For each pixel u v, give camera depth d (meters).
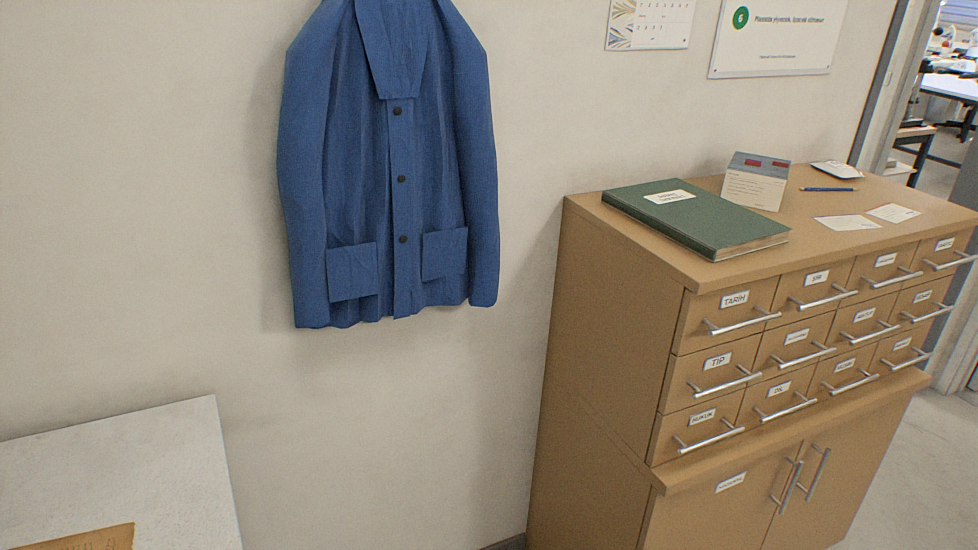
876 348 1.462
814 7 1.434
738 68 1.413
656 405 1.188
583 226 1.307
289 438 1.320
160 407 1.121
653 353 1.170
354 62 0.963
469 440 1.573
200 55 0.928
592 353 1.361
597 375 1.358
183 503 0.937
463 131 1.079
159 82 0.919
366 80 0.974
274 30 0.958
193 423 1.090
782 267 1.115
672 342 1.120
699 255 1.119
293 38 0.975
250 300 1.141
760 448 1.308
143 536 0.881
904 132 4.076
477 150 1.094
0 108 0.844
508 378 1.536
